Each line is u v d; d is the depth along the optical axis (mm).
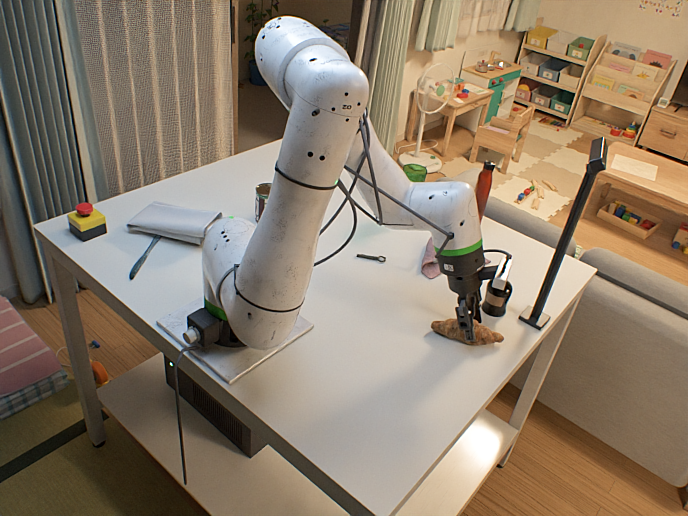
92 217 1448
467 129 4882
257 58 932
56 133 2192
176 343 1194
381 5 3405
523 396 1897
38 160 2216
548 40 5078
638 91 4834
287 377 1152
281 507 1639
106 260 1396
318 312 1327
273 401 1098
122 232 1501
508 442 1920
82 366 1760
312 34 855
